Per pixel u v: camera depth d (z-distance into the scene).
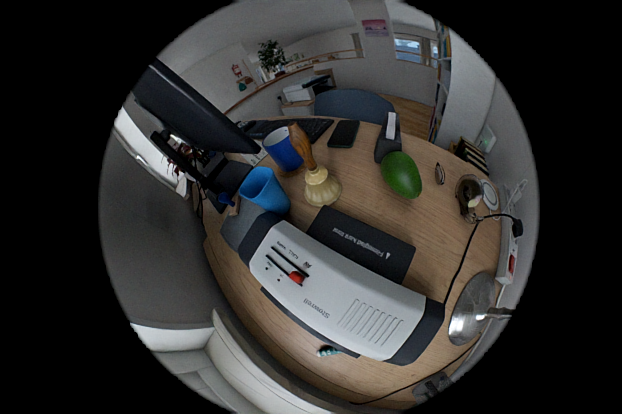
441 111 0.642
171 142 0.805
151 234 0.140
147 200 0.172
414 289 0.147
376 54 1.174
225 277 0.248
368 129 0.338
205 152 0.613
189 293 0.149
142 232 0.108
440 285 0.130
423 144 0.262
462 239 0.144
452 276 0.126
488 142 0.185
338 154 0.317
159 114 0.069
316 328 0.120
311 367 0.116
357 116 0.437
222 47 0.758
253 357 0.102
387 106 0.299
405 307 0.098
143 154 0.269
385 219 0.215
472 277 0.102
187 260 0.223
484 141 0.218
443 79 0.364
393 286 0.123
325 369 0.110
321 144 0.355
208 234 0.332
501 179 0.133
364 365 0.100
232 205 0.313
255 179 0.234
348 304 0.120
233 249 0.275
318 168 0.221
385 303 0.108
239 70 1.570
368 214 0.228
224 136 0.159
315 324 0.118
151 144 0.307
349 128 0.346
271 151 0.261
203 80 1.125
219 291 0.239
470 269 0.112
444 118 0.425
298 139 0.153
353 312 0.113
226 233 0.306
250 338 0.167
